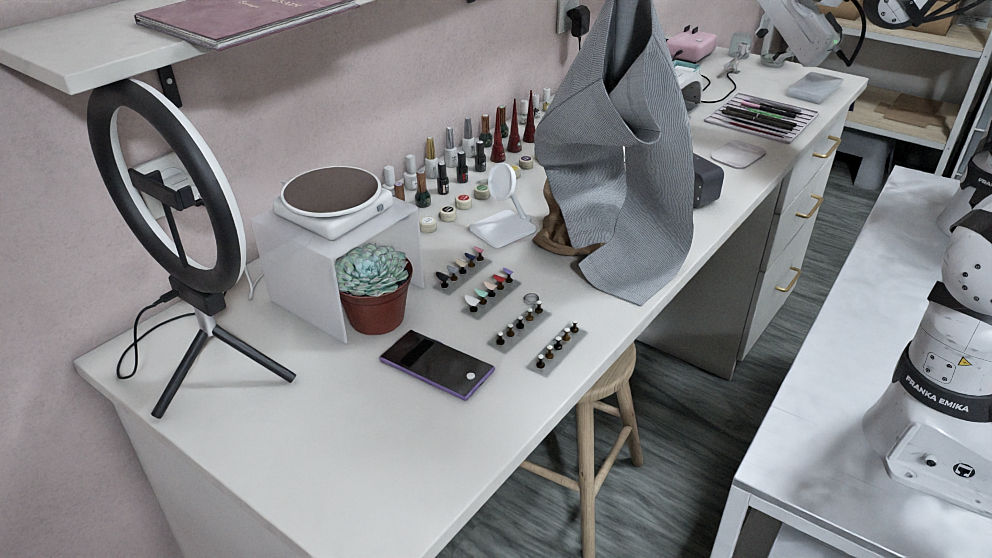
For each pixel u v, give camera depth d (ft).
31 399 3.232
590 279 3.746
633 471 5.886
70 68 2.299
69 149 2.975
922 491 3.011
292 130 3.868
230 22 2.543
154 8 2.682
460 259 3.966
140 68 2.429
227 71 3.429
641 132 3.170
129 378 3.218
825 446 3.208
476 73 4.970
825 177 6.577
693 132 5.277
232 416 3.033
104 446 3.632
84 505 3.663
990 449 2.860
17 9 2.648
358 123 4.241
